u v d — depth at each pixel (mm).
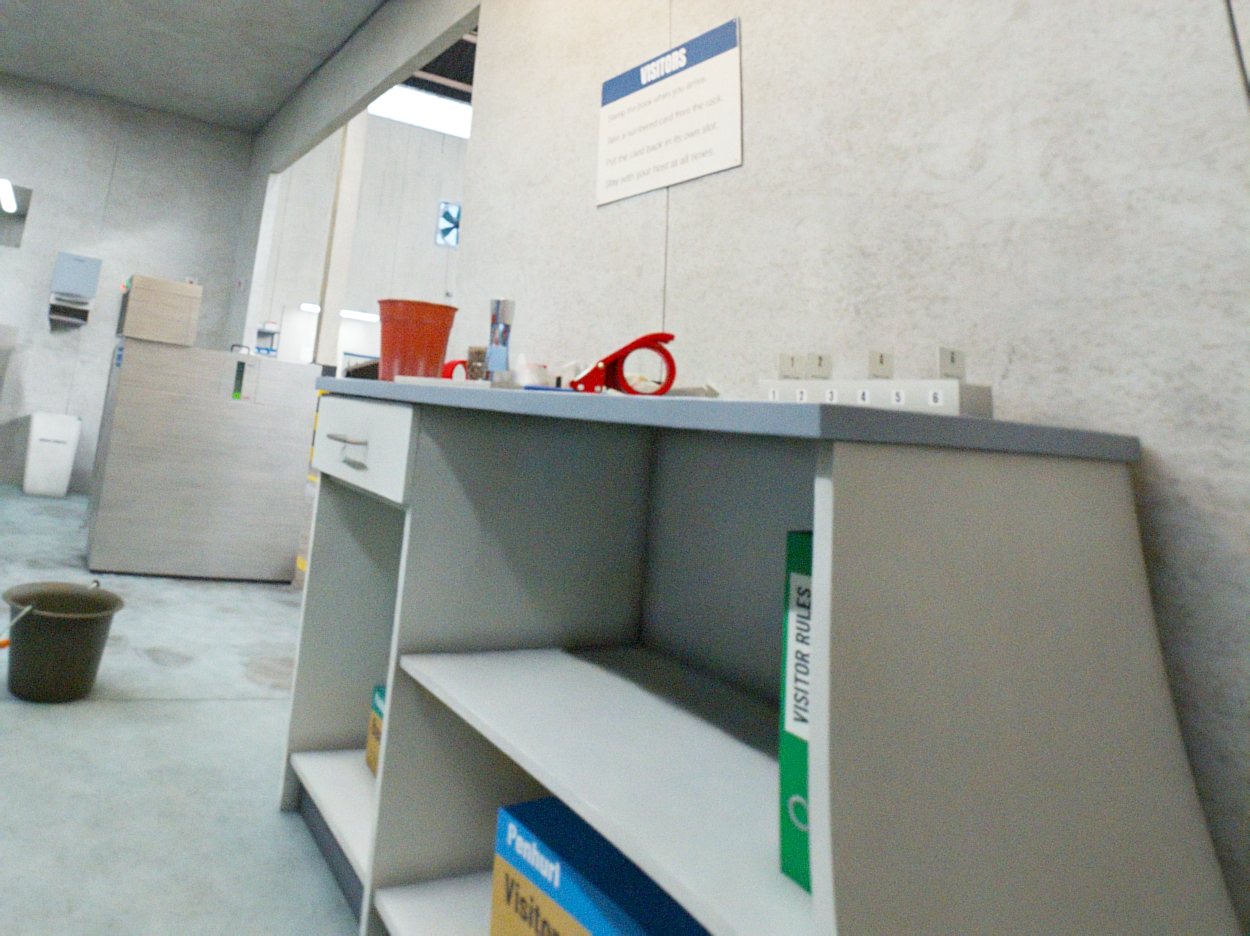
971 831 597
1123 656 733
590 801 775
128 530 3169
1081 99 951
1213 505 764
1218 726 739
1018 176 1006
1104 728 696
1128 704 719
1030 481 728
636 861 698
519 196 2254
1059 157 962
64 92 5462
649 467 1484
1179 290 821
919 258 1117
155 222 5553
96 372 5177
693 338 1518
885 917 543
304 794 1496
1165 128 863
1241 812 723
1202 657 753
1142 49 900
